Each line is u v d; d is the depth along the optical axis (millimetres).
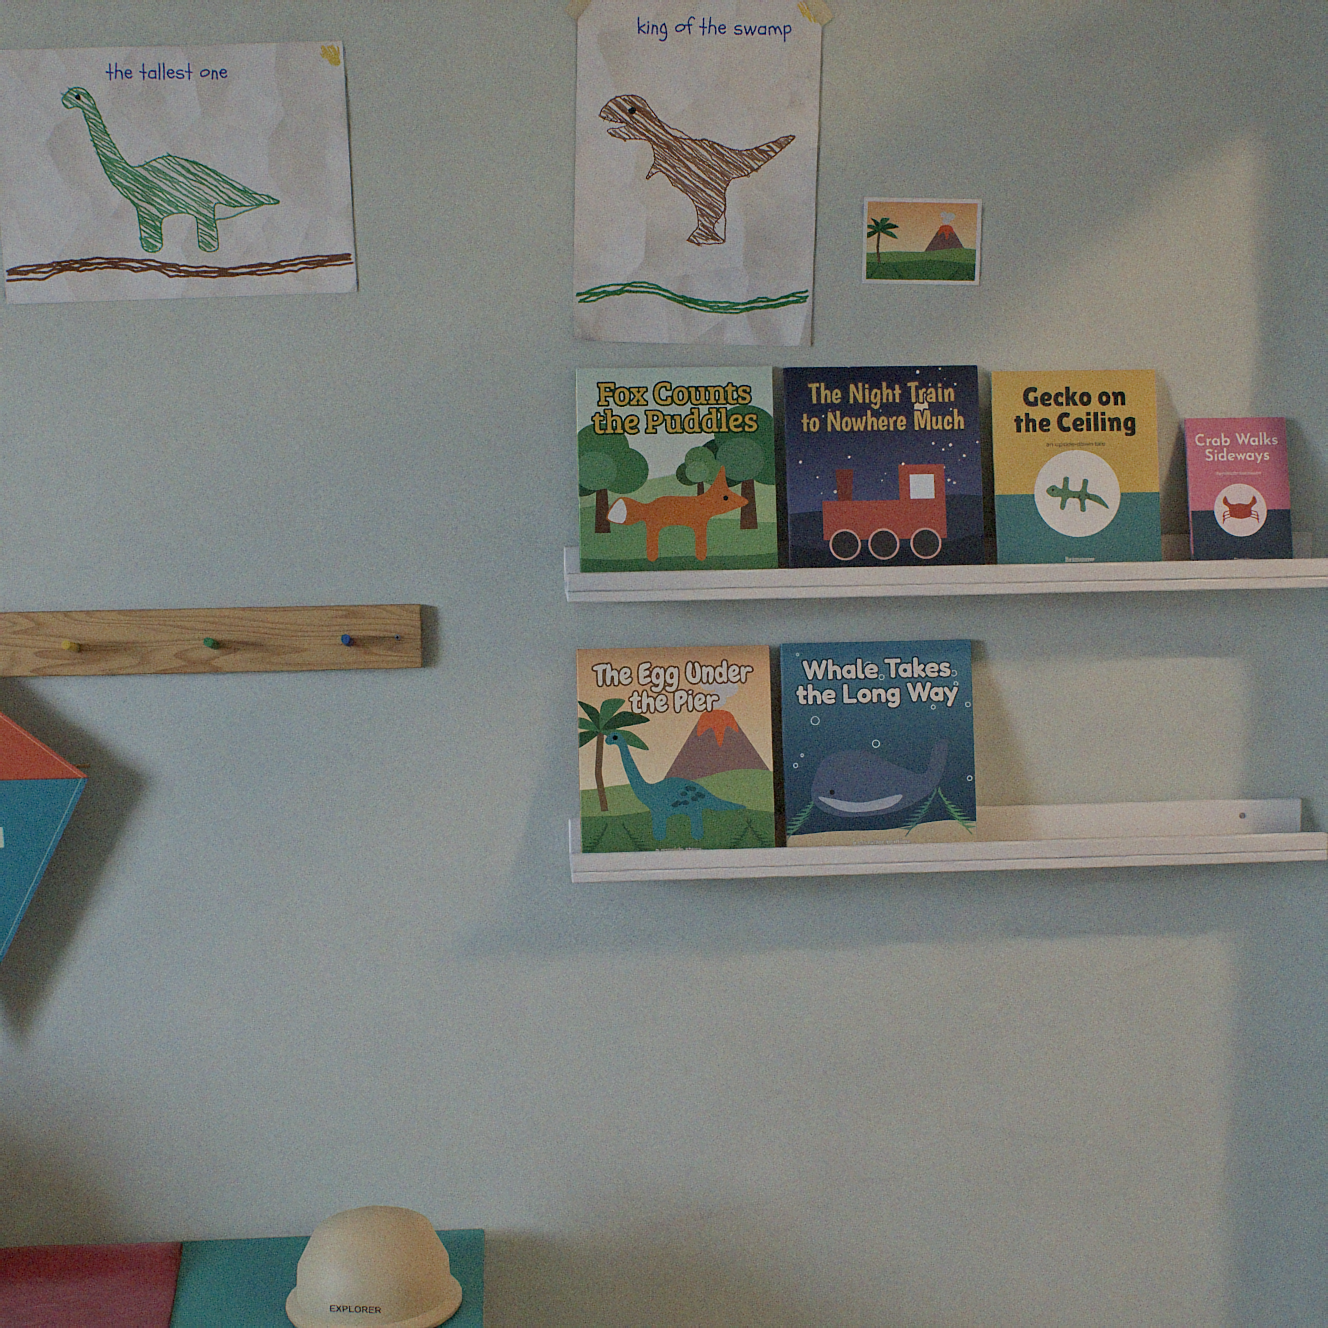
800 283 2645
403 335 2619
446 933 2742
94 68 2540
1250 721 2781
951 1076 2826
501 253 2612
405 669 2684
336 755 2694
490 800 2719
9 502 2614
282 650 2652
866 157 2629
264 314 2602
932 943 2795
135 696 2663
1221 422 2705
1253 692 2775
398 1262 2483
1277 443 2708
